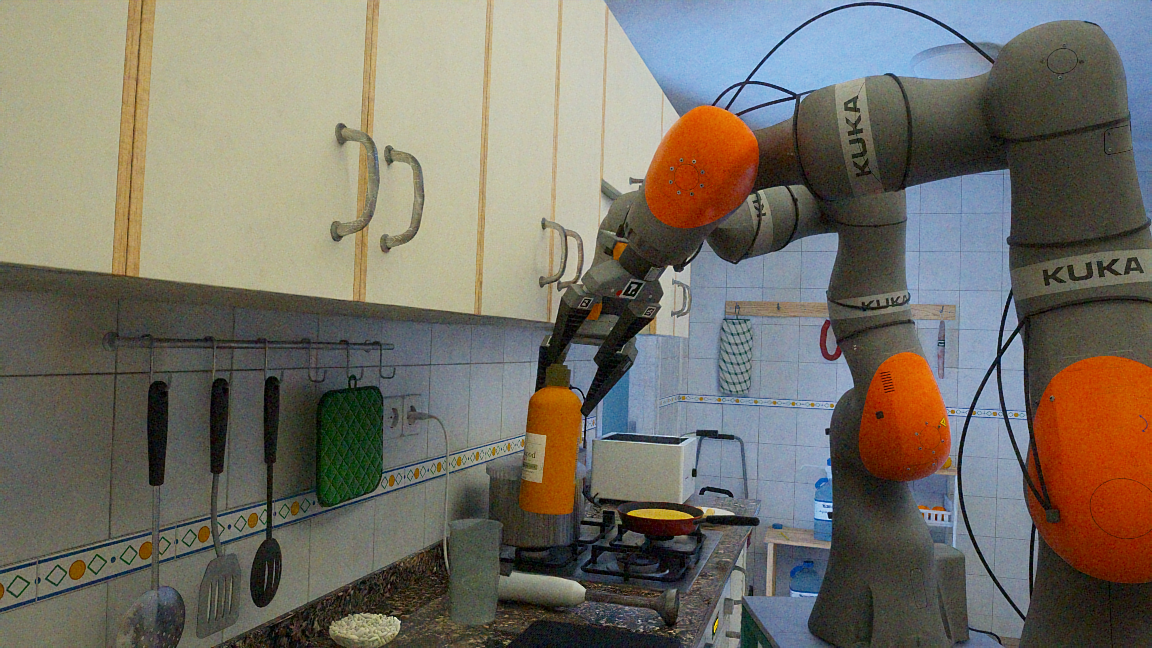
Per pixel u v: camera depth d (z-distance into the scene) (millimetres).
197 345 1021
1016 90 779
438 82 1004
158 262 591
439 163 1013
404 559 1606
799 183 1021
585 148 1600
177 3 600
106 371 937
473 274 1118
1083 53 745
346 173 820
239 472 1159
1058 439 748
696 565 1837
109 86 545
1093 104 742
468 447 1903
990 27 2607
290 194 736
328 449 1264
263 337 1203
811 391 4299
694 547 2004
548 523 1774
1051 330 789
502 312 1219
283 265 729
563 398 1147
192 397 1069
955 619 1357
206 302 979
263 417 1207
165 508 1027
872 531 1335
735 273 4445
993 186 4060
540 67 1347
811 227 1402
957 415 4073
